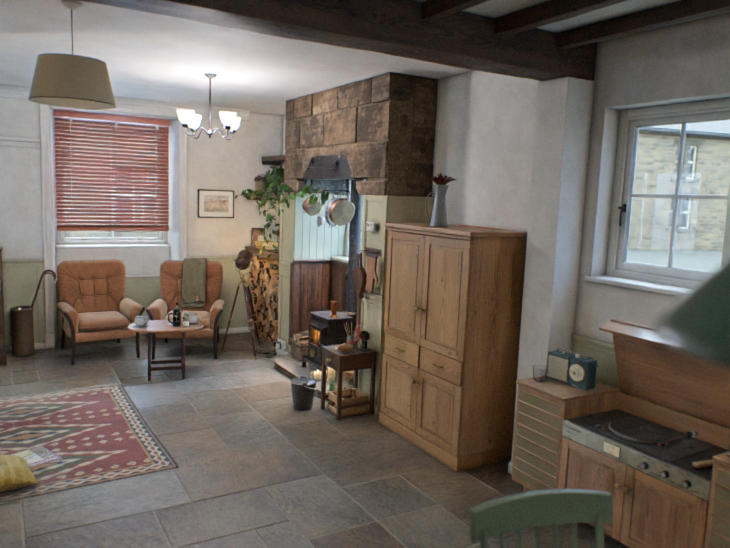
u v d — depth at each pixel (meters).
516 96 4.194
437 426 4.189
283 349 6.573
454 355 4.002
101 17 3.490
